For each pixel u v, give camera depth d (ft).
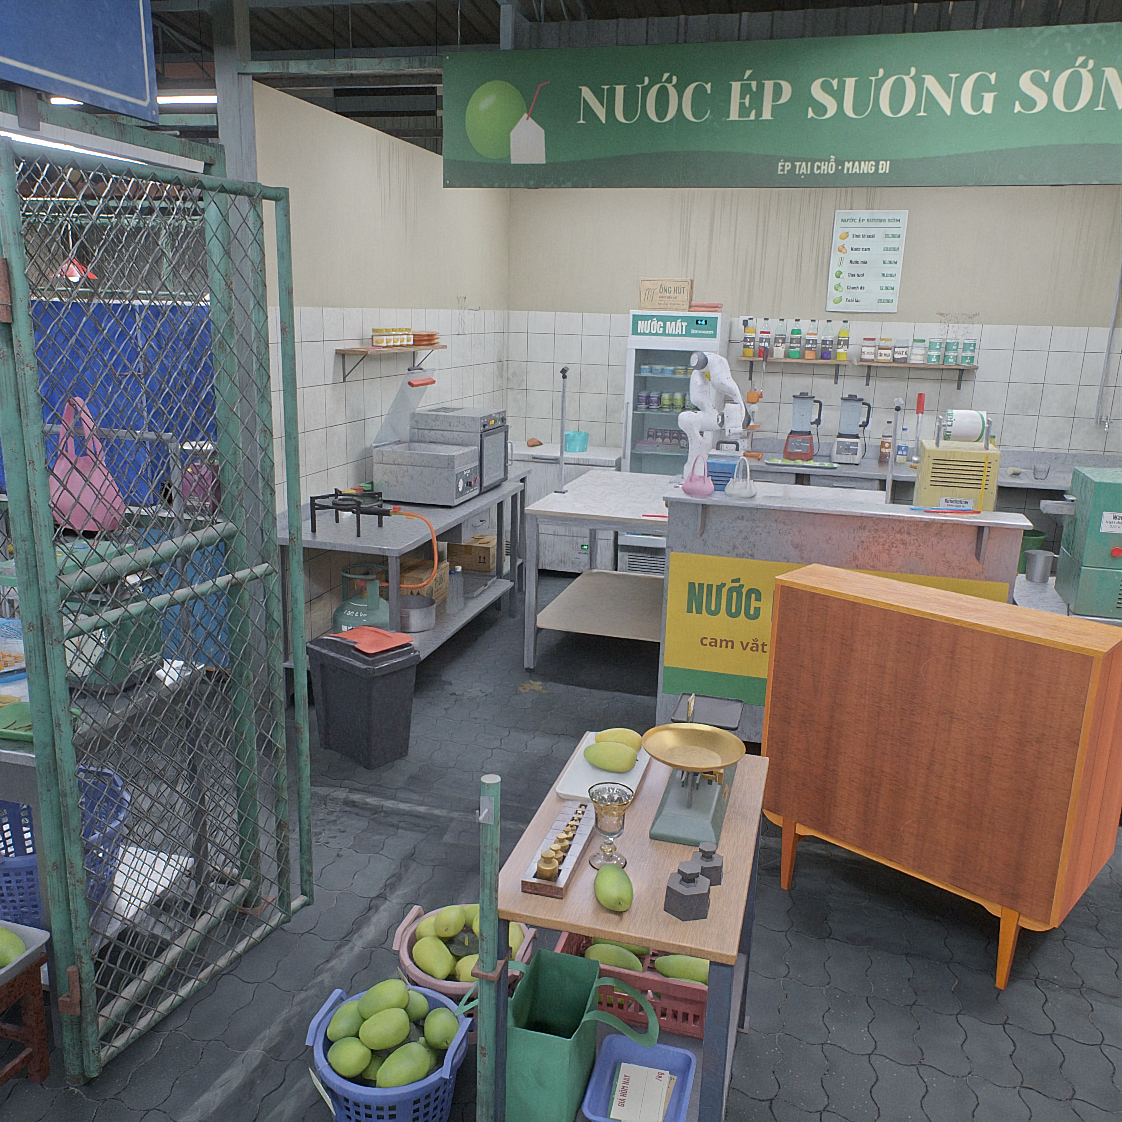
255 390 13.519
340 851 10.950
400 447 16.981
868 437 21.813
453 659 16.925
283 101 13.555
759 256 21.563
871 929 9.876
